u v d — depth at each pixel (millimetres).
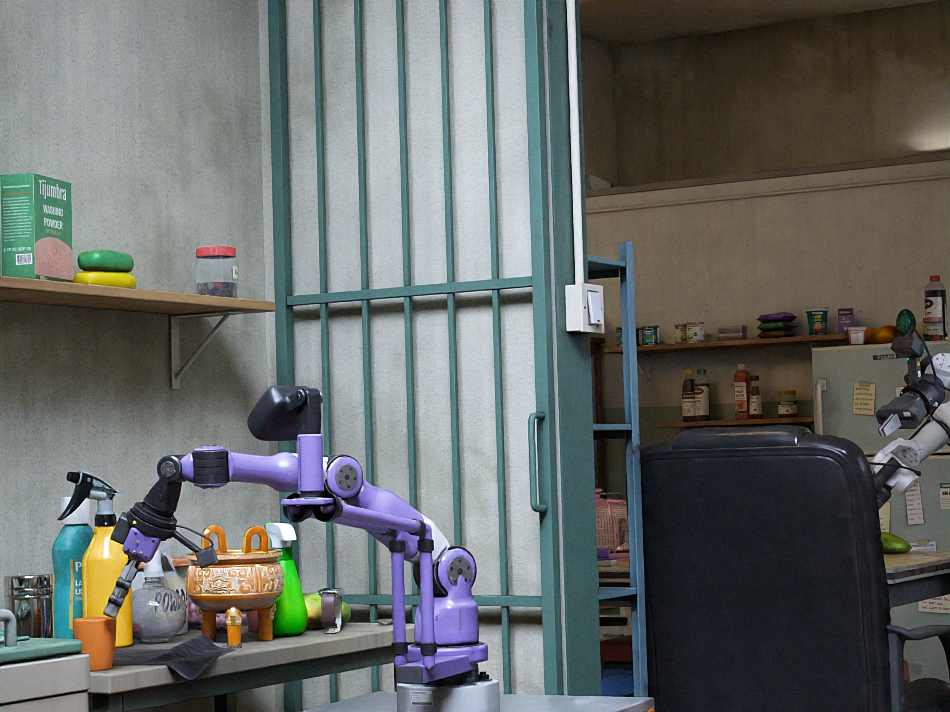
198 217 3653
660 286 7912
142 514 2711
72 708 2503
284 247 3744
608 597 3775
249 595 3075
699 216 7836
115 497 3416
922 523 6684
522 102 3545
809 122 10372
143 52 3542
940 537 6651
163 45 3592
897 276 7421
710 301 7801
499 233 3560
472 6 3604
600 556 5302
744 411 7585
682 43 10755
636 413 3914
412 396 3600
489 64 3536
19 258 3082
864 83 10227
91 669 2742
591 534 3562
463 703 2847
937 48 10038
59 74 3349
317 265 3759
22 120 3266
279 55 3763
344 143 3737
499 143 3566
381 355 3680
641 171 10856
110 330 3427
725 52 10626
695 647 3947
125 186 3481
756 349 7697
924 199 7377
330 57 3759
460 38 3615
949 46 10007
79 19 3399
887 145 10155
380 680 3659
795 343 7525
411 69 3666
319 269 3709
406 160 3624
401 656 2751
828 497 3751
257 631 3319
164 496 2711
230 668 2922
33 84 3293
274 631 3208
